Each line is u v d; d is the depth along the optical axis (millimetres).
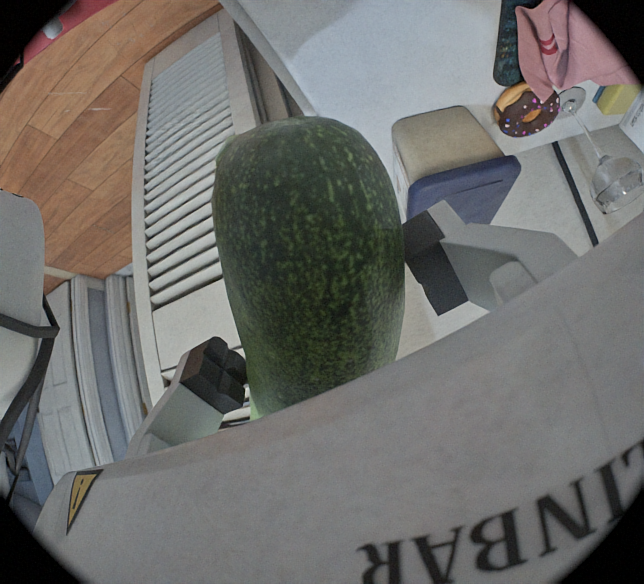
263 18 186
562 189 516
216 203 55
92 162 1256
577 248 493
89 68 802
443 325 566
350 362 64
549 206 523
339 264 53
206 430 91
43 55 629
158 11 721
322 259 52
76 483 63
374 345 65
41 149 1015
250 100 635
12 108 733
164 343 609
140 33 774
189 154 674
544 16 169
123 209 1689
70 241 1743
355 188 50
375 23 209
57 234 1617
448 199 322
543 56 231
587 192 494
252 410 102
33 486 3147
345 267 53
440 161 308
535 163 543
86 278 2214
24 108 775
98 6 222
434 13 201
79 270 2111
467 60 259
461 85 296
